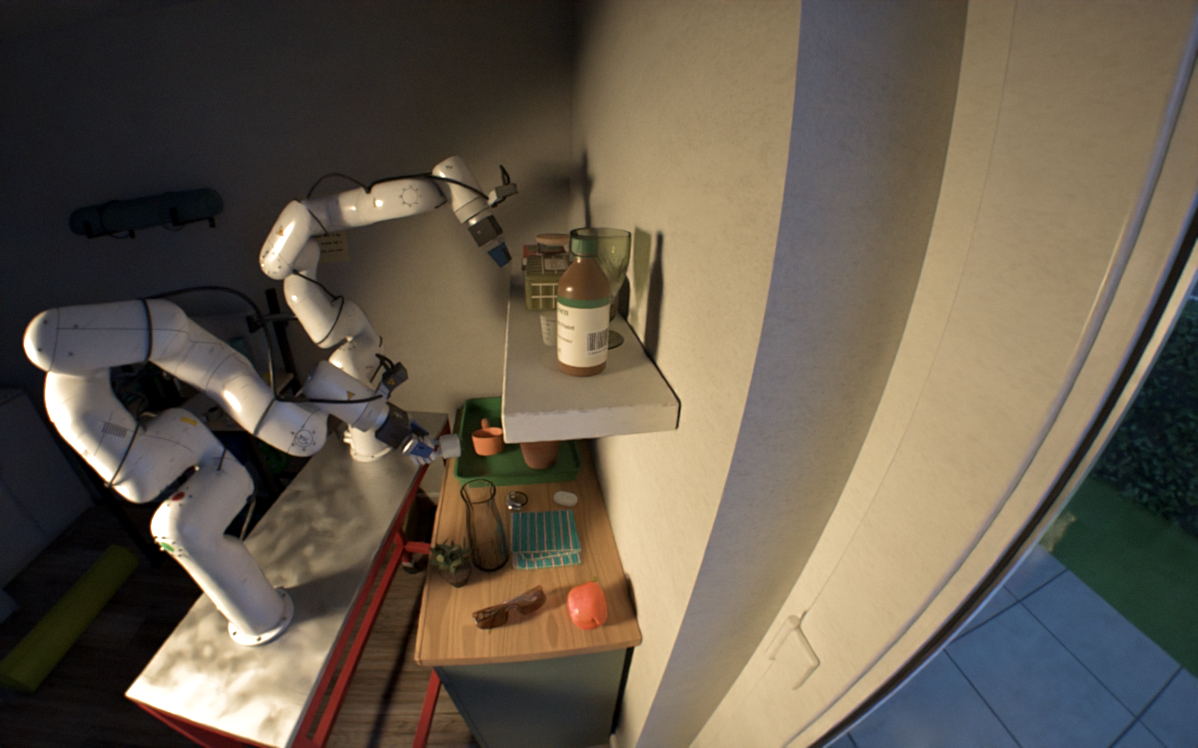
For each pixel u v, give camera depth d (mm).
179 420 465
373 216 752
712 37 319
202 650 475
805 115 234
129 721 767
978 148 231
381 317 1510
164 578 1262
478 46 1178
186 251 1226
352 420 630
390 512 846
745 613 490
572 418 443
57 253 1071
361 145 1238
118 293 1208
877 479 355
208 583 449
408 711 1042
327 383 593
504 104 1279
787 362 314
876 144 249
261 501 1605
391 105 1204
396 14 1077
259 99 1086
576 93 1184
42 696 726
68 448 1406
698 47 349
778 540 422
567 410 439
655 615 577
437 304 1533
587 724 889
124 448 377
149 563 1303
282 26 1004
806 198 259
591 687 768
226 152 1128
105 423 364
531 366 528
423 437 768
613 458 859
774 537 417
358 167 1267
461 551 713
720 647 528
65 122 905
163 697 391
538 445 1020
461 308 1558
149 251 1184
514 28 1173
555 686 738
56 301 1139
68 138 930
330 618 589
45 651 782
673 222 462
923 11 210
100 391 376
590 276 462
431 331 1573
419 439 732
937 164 264
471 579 752
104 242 1117
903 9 208
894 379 337
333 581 660
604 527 905
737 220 319
